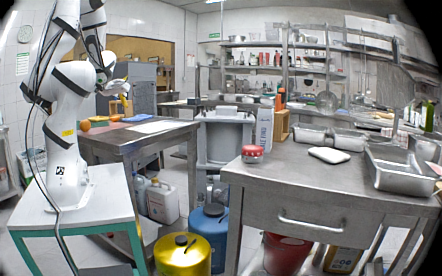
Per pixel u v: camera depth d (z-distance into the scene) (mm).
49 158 515
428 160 585
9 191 1550
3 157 1827
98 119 1373
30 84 438
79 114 2088
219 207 1261
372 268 846
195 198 1457
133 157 956
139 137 965
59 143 511
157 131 1078
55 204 447
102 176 715
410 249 381
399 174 401
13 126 1933
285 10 3874
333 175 565
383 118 1782
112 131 1090
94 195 584
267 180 562
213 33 4849
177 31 4443
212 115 1719
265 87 4513
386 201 401
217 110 1691
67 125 523
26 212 435
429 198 350
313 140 854
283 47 957
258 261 1094
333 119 1771
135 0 3240
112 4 2859
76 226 448
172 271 904
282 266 920
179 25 4452
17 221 385
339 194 470
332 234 529
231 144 1673
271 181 557
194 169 1395
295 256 877
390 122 1540
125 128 1154
